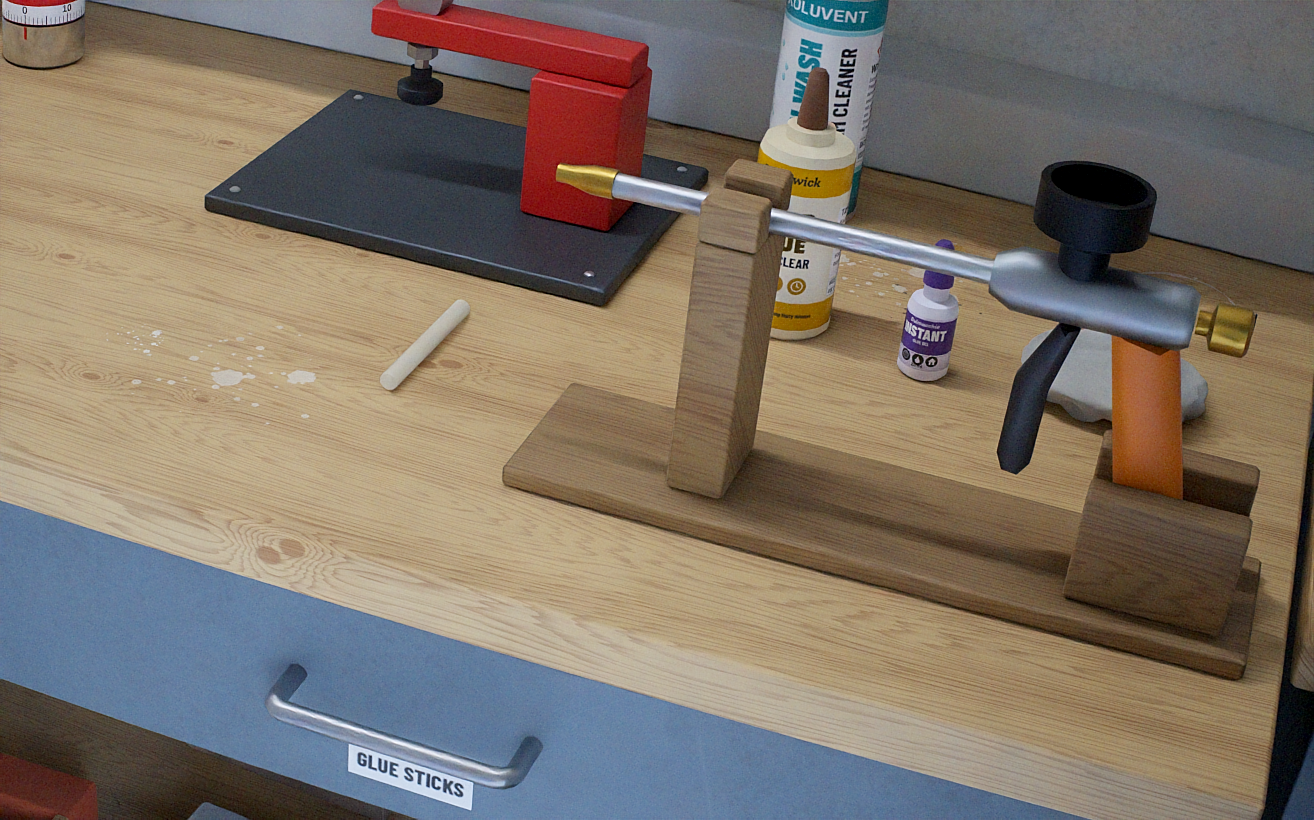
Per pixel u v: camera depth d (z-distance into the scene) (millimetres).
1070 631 995
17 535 1087
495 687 1025
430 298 1233
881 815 986
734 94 1476
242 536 1015
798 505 1054
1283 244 1394
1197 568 973
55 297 1188
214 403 1104
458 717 1042
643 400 1130
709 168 1442
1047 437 1165
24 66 1484
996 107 1418
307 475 1053
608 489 1049
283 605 1046
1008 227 1410
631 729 1010
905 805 978
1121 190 960
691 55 1473
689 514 1037
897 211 1413
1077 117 1404
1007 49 1482
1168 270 1379
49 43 1475
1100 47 1459
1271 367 1271
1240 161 1378
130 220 1284
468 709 1038
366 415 1110
